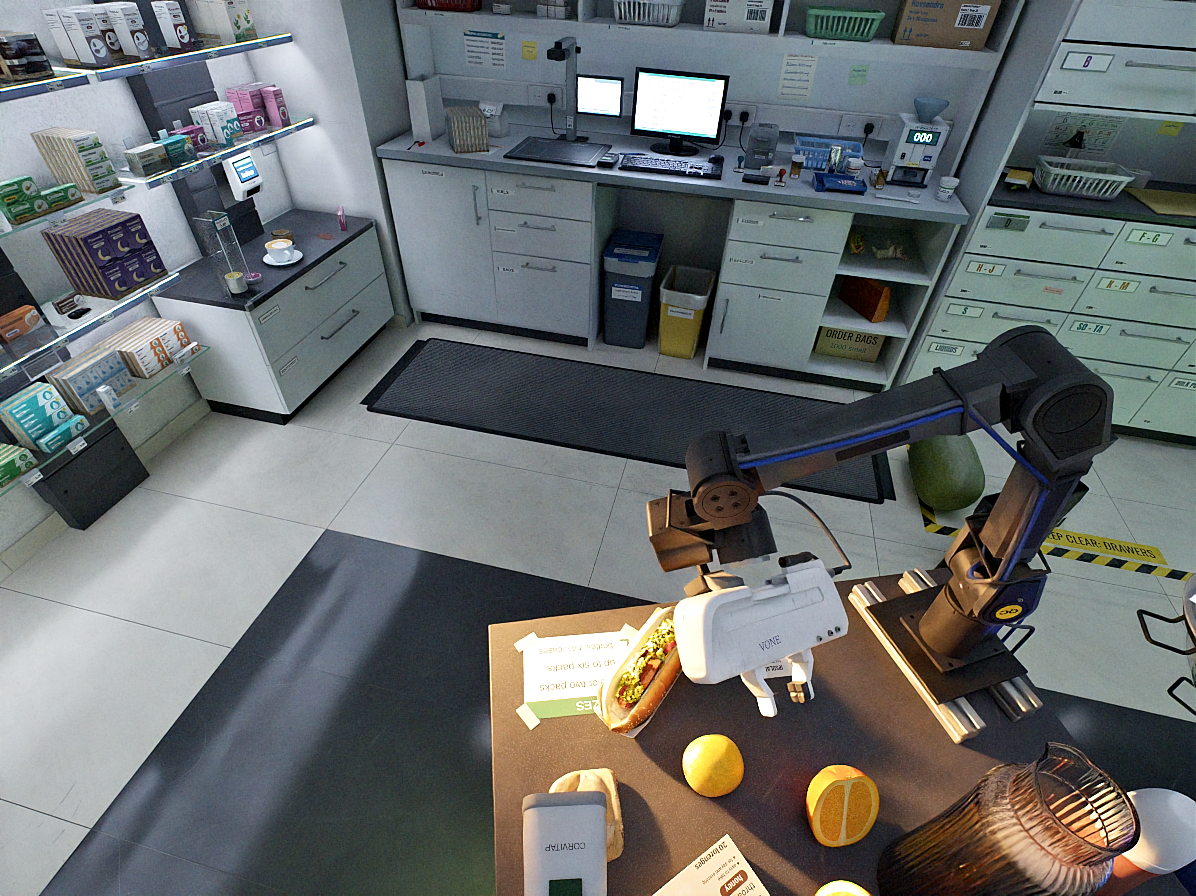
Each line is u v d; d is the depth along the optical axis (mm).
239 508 2238
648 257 2867
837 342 2973
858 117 2661
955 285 2466
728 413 2786
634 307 3029
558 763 658
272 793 1517
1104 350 2493
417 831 1466
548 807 467
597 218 2745
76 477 2068
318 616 1905
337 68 2481
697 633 524
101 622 1861
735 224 2543
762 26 2407
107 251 1897
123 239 1939
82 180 1821
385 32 2621
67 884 1361
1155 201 2269
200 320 2300
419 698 1717
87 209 2019
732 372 3061
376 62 2598
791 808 632
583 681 730
